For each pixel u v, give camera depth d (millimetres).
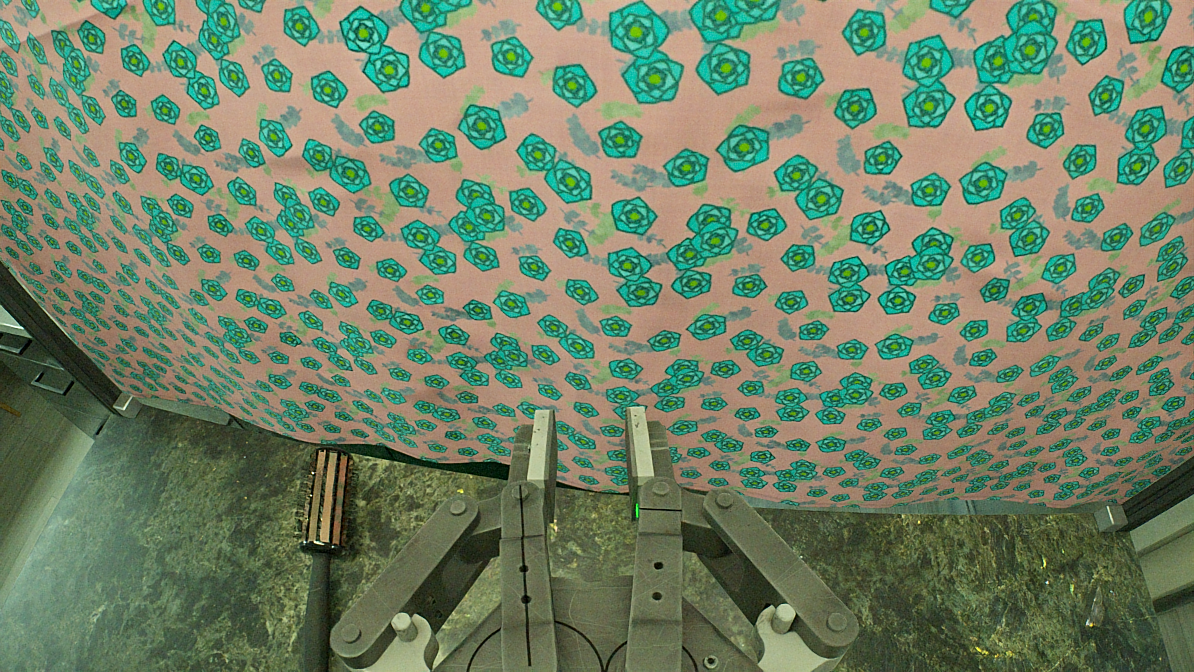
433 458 572
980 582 454
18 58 234
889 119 223
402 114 262
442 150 279
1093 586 426
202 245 351
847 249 287
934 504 1315
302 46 229
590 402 425
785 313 333
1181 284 242
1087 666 371
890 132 228
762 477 509
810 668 106
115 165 293
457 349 421
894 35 191
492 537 148
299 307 409
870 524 513
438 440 538
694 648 108
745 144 243
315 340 443
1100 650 378
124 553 480
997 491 499
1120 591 415
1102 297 259
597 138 249
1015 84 190
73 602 430
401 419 514
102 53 226
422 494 553
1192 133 168
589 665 106
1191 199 194
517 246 323
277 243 353
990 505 1130
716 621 458
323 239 335
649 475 158
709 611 465
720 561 149
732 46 205
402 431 537
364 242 333
